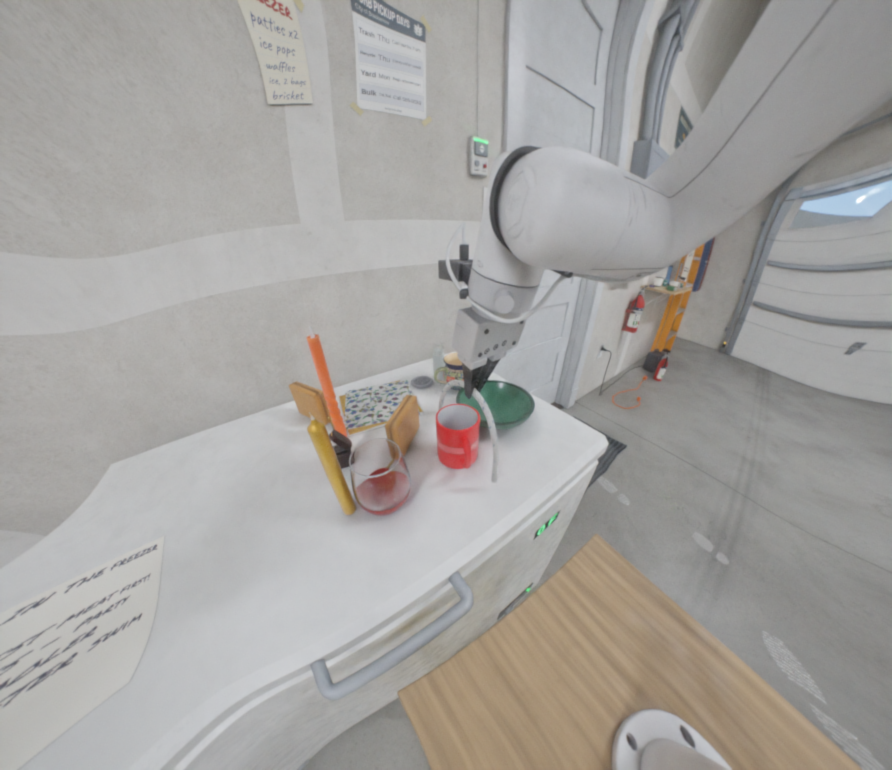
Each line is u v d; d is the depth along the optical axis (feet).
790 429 5.448
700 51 3.954
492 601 1.964
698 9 3.410
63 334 1.264
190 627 0.735
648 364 8.473
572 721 0.579
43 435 1.380
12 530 1.503
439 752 0.535
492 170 0.640
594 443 1.681
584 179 0.387
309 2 1.271
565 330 5.755
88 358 1.380
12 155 1.022
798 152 0.268
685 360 9.403
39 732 0.579
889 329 5.983
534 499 1.351
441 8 1.639
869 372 6.341
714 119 0.342
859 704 1.960
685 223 0.471
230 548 1.062
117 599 0.774
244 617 0.816
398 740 1.825
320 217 2.051
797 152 0.268
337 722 1.474
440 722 0.604
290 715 0.928
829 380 6.968
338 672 0.955
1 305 1.133
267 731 0.868
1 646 0.710
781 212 6.789
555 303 5.090
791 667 2.057
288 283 2.137
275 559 1.045
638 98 3.514
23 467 1.396
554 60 2.692
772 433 5.396
